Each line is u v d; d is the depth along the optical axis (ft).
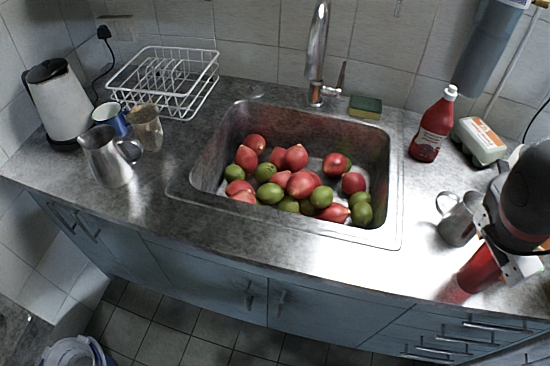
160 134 2.458
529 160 0.849
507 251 1.133
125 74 3.400
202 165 2.615
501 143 2.437
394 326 2.704
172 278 3.355
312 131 3.100
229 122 3.024
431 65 2.595
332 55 2.841
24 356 1.763
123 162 2.259
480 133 2.508
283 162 2.950
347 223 2.824
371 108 2.844
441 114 2.200
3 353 1.630
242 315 3.736
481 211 1.424
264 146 3.207
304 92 3.139
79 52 3.094
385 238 2.088
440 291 1.836
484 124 2.597
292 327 3.565
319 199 2.564
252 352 4.111
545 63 2.165
